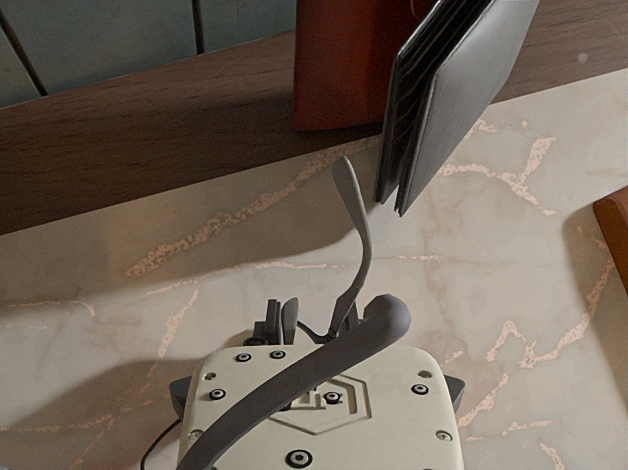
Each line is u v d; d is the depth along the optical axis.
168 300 0.283
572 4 0.277
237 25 0.275
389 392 0.169
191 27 0.268
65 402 0.287
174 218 0.280
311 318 0.285
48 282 0.282
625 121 0.279
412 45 0.194
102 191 0.281
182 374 0.286
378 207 0.281
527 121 0.278
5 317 0.283
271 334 0.232
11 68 0.264
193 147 0.280
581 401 0.290
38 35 0.249
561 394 0.290
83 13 0.244
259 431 0.158
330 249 0.282
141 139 0.279
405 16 0.224
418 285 0.284
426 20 0.192
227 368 0.188
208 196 0.279
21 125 0.278
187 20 0.263
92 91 0.277
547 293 0.285
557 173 0.281
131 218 0.280
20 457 0.289
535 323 0.286
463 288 0.285
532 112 0.278
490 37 0.204
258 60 0.277
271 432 0.156
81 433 0.288
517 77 0.279
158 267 0.282
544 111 0.278
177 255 0.281
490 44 0.208
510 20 0.210
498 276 0.284
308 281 0.283
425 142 0.223
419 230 0.282
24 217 0.281
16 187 0.280
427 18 0.192
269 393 0.102
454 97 0.214
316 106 0.260
